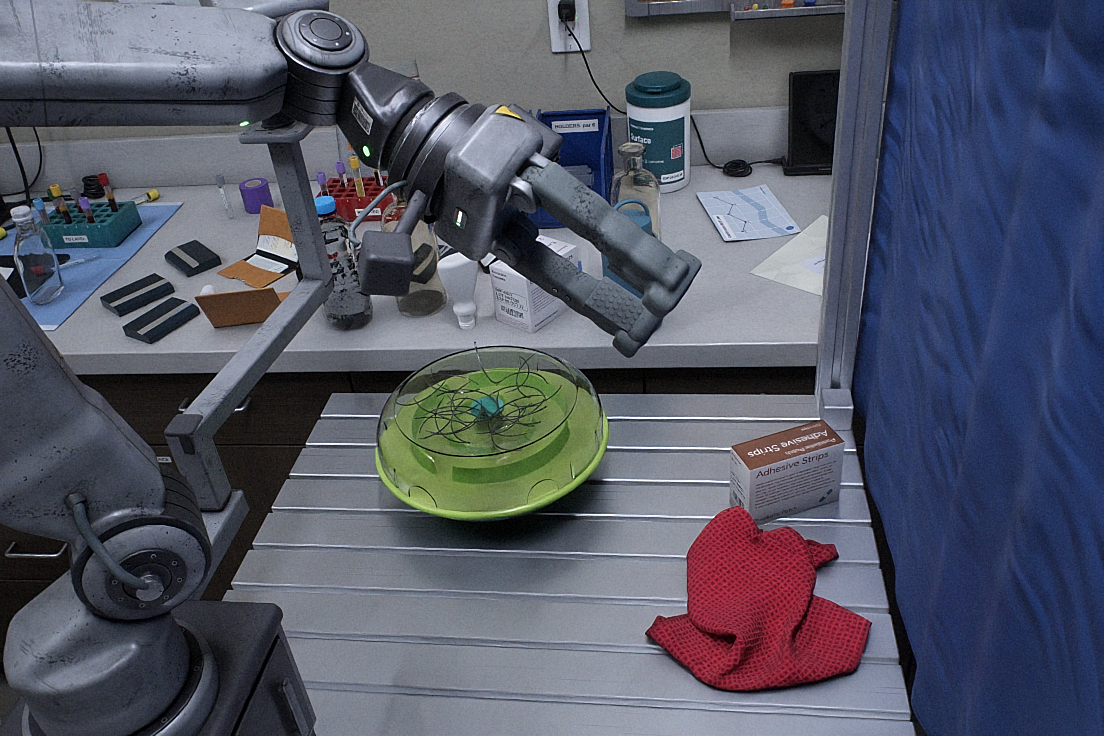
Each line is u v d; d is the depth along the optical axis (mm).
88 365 1415
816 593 968
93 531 551
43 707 585
